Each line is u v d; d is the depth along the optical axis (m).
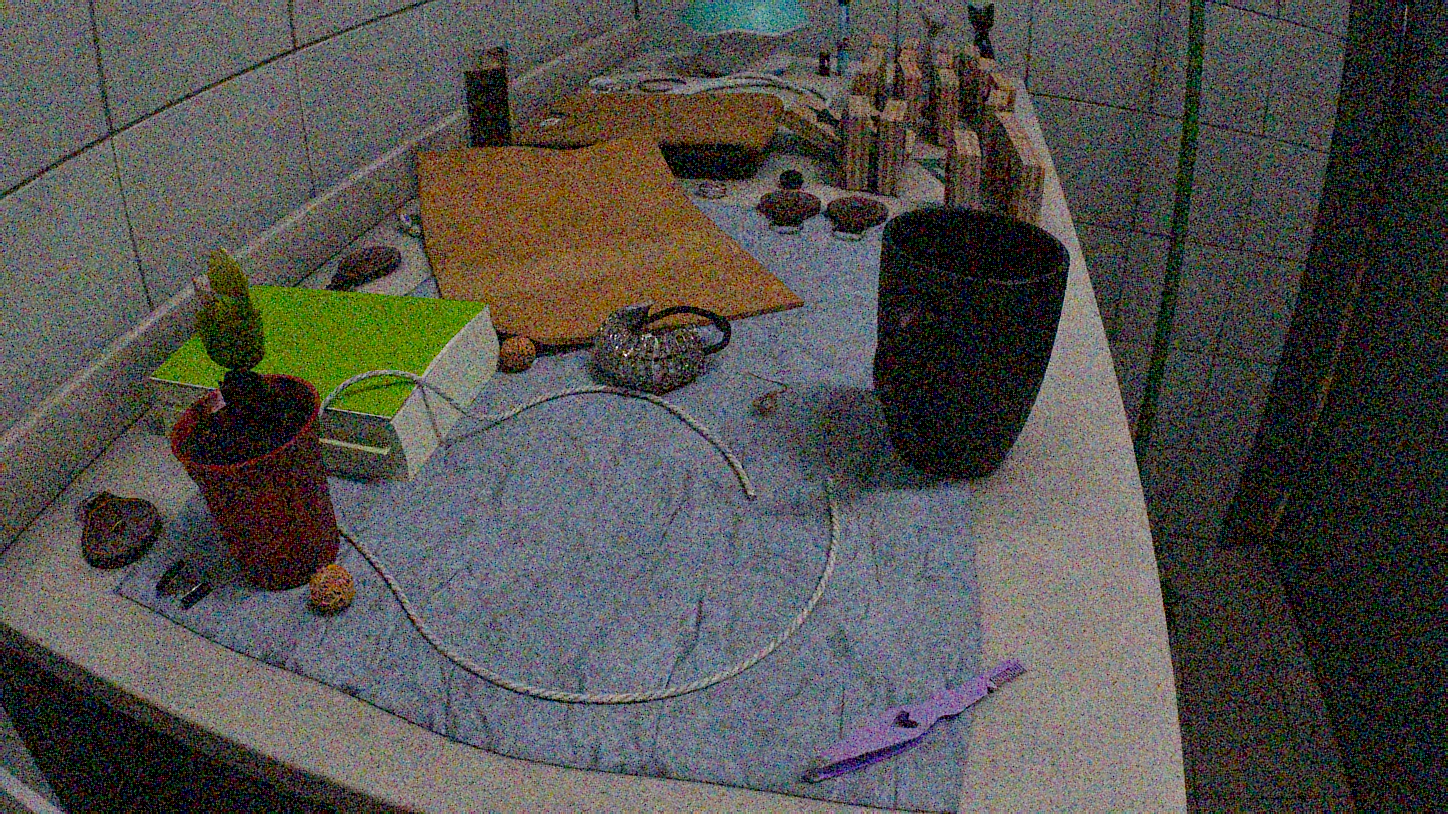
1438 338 0.995
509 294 0.590
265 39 0.576
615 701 0.318
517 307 0.572
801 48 1.327
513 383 0.506
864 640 0.344
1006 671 0.325
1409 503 1.057
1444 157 0.944
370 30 0.707
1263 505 1.526
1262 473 1.487
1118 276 1.391
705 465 0.441
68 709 0.451
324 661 0.331
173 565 0.360
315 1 0.622
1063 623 0.347
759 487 0.426
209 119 0.539
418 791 0.285
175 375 0.446
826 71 1.138
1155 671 0.320
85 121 0.425
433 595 0.366
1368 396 1.215
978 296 0.359
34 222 0.402
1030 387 0.392
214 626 0.343
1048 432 0.460
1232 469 1.518
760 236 0.674
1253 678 1.304
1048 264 0.400
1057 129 1.291
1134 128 1.252
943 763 0.292
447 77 0.853
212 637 0.337
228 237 0.586
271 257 0.594
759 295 0.582
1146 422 1.270
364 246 0.687
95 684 0.321
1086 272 0.630
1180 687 1.311
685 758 0.299
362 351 0.457
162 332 0.494
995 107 0.773
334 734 0.303
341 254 0.676
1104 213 1.341
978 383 0.382
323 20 0.639
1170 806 0.266
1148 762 0.284
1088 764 0.287
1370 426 1.203
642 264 0.625
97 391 0.442
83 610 0.345
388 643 0.341
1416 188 1.038
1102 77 1.224
